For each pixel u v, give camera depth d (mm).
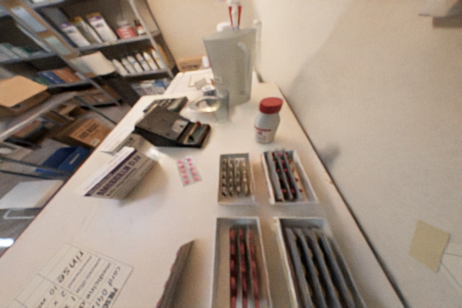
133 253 188
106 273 176
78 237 213
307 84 294
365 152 171
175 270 150
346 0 179
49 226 232
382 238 159
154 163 295
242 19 1617
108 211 236
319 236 151
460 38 93
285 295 144
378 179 157
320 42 239
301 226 181
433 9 95
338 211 189
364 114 168
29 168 1640
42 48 1802
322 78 242
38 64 2128
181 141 303
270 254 168
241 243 166
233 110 398
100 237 209
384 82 142
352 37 175
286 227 166
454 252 103
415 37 115
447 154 103
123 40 1531
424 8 99
